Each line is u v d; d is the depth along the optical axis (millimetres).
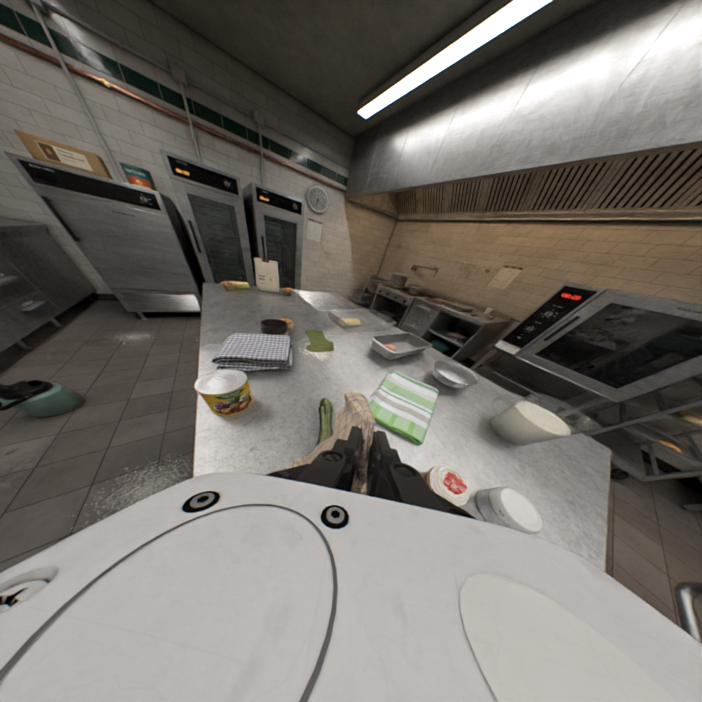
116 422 975
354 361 613
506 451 406
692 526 1118
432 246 2641
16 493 687
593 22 790
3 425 863
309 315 915
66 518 659
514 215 1813
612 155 824
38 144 1074
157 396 1159
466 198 2016
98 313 1835
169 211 1511
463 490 273
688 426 1357
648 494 1259
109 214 1288
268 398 402
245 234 1735
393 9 940
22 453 789
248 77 1505
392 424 392
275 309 893
